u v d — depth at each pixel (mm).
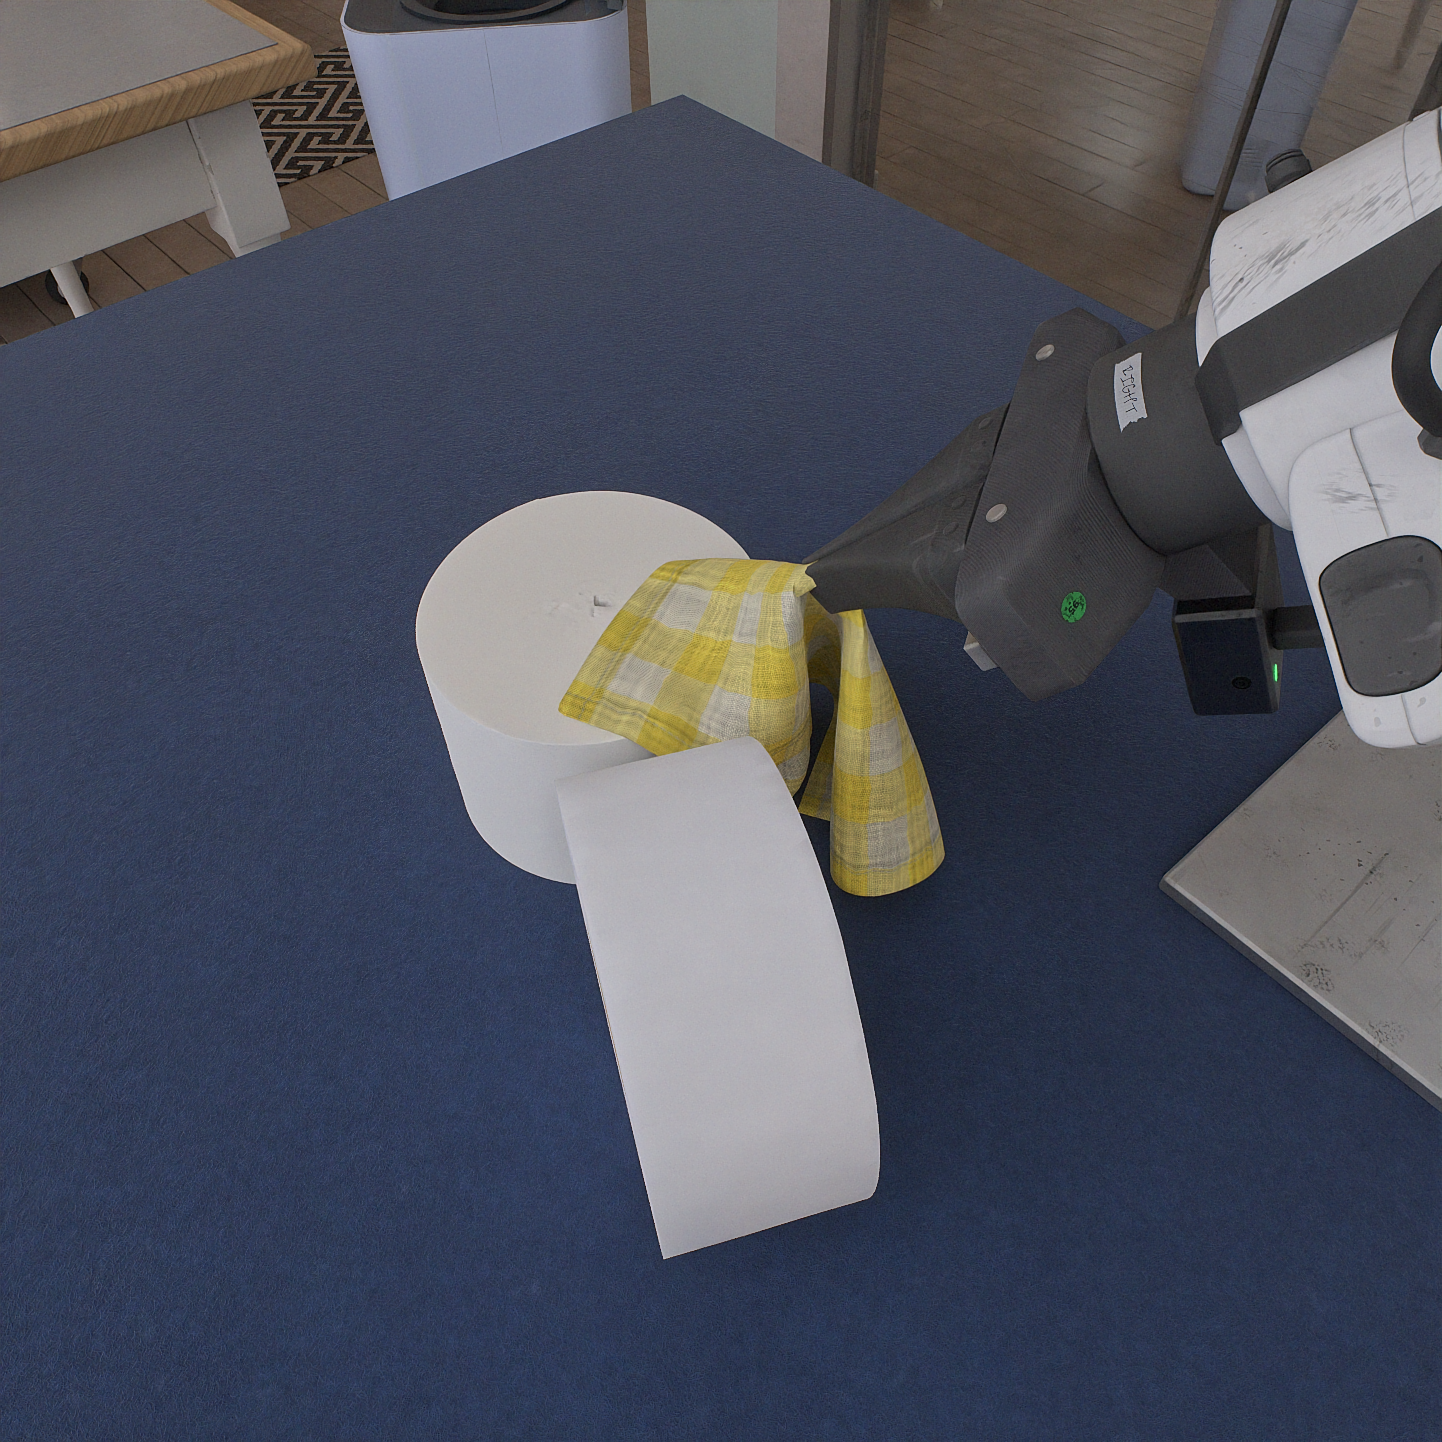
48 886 464
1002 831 476
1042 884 459
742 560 421
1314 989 418
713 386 679
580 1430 341
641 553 444
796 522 600
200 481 629
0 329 2092
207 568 584
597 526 454
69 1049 420
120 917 455
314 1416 344
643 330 718
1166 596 562
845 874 412
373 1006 429
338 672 537
